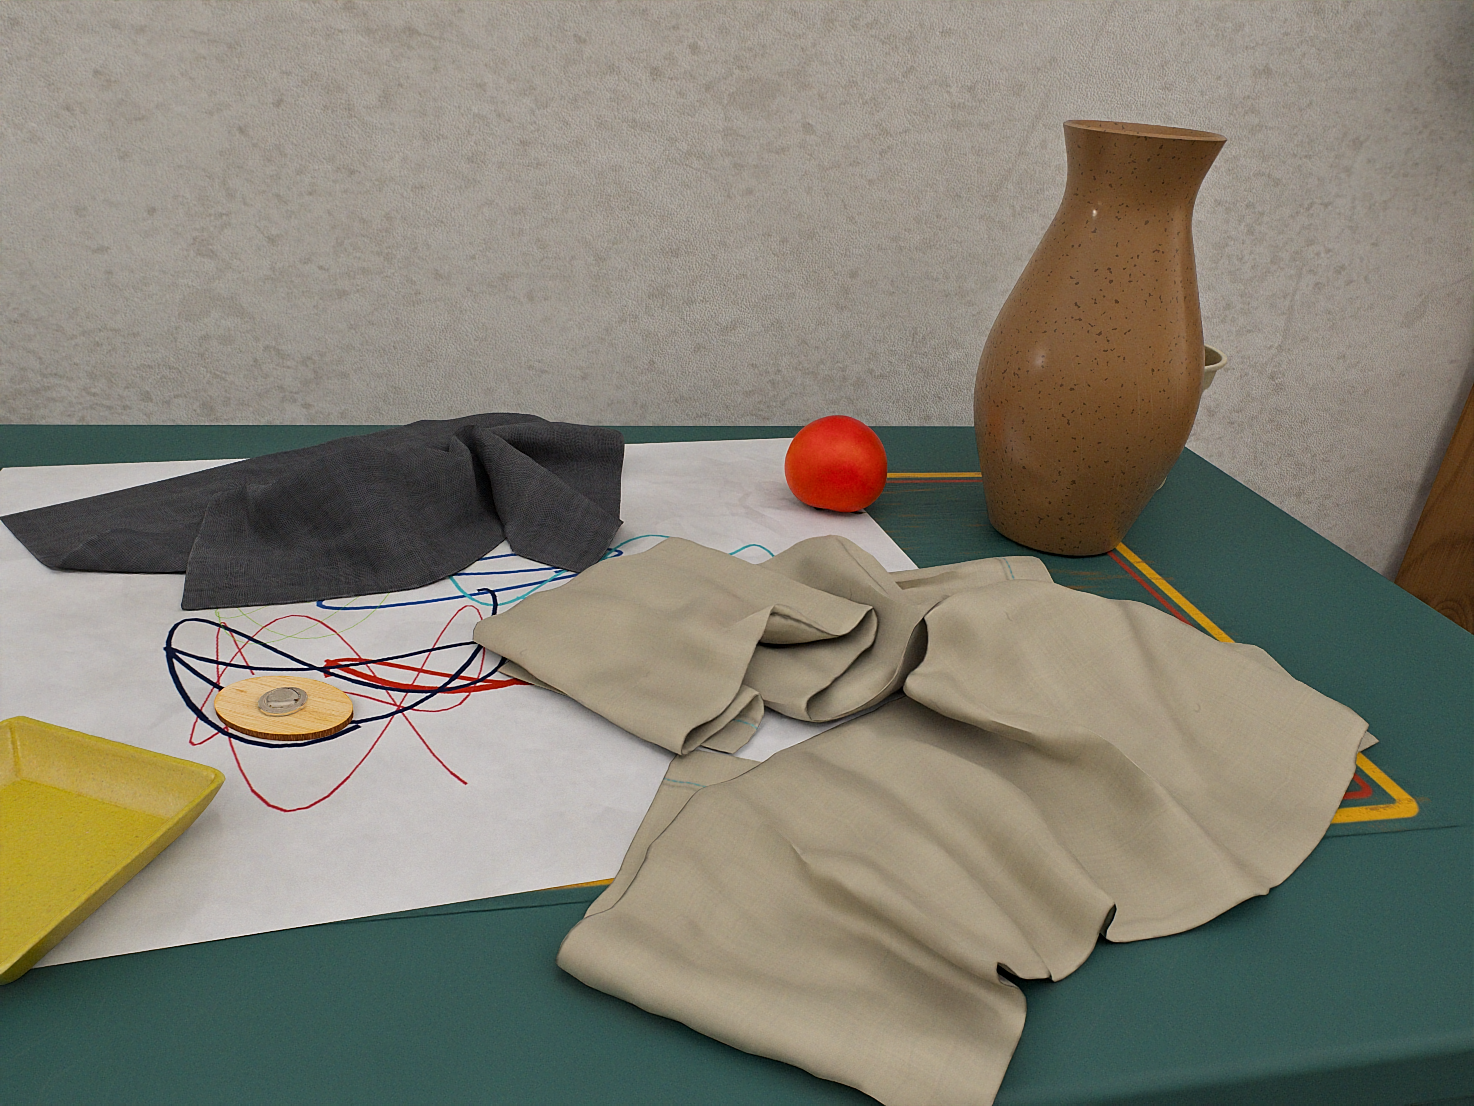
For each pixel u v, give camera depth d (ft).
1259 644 1.621
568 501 1.748
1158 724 1.328
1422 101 2.550
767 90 2.262
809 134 2.319
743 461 2.139
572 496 1.754
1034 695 1.354
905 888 1.017
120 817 1.088
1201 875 1.091
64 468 1.878
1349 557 1.935
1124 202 1.595
